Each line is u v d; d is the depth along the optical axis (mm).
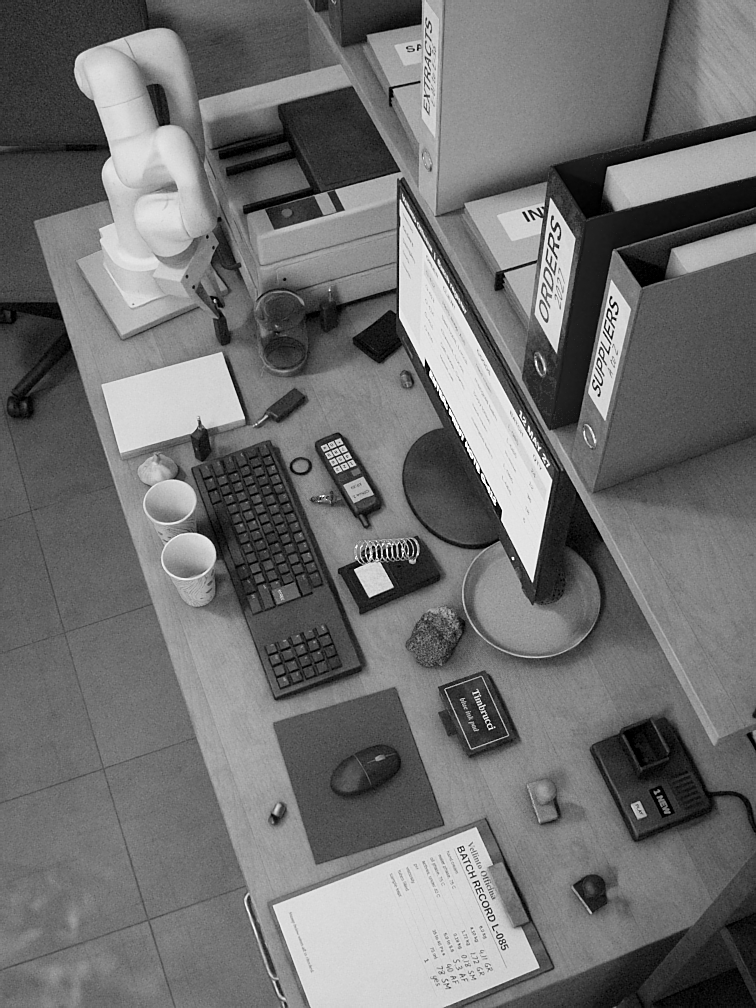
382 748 1821
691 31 1414
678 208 1139
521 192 1528
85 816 2550
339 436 2105
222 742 1851
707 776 1816
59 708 2675
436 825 1780
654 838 1769
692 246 1110
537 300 1287
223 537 2015
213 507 2041
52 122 2833
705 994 1541
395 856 1756
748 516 1319
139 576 2840
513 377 1648
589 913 1715
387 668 1911
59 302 2292
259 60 3106
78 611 2795
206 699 1886
